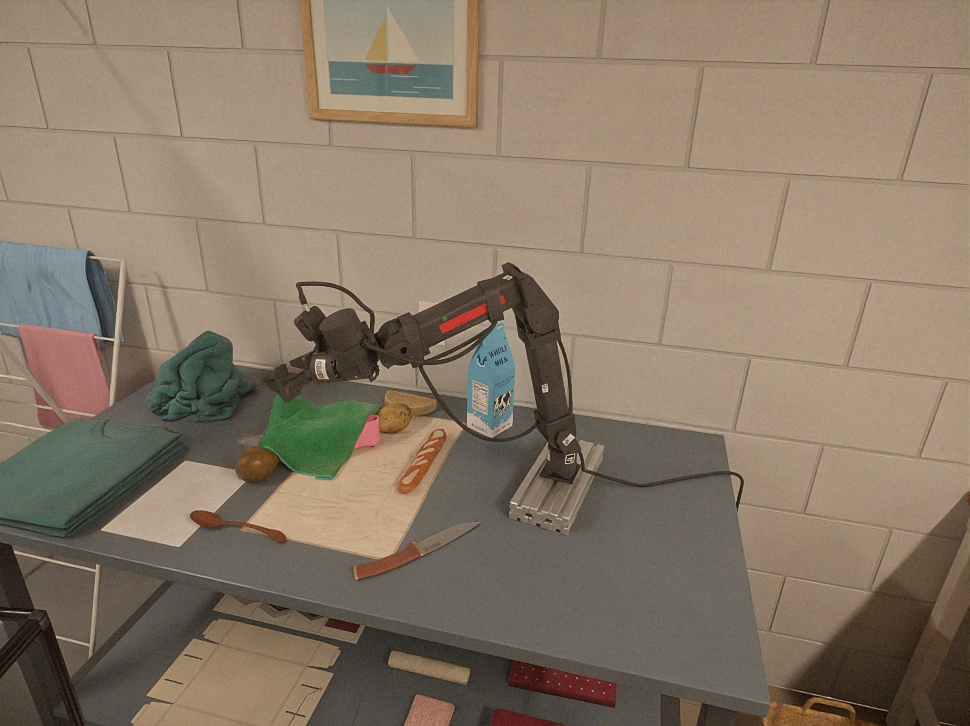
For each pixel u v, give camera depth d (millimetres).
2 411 2156
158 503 1248
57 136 1670
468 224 1495
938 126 1196
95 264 1731
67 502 1184
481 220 1483
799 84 1223
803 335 1411
